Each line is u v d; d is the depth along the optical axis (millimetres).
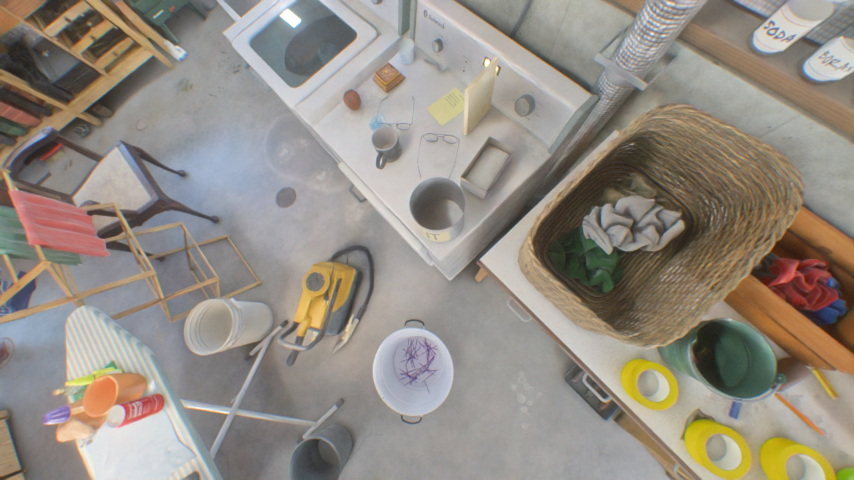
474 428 1551
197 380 1819
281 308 1858
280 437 1672
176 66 2515
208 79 2426
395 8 1042
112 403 892
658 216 716
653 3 558
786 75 569
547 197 908
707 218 789
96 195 1679
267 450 1665
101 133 2444
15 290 908
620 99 771
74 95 2259
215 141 2257
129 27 2370
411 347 1690
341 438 1517
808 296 690
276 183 2089
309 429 1642
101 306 2041
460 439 1548
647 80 766
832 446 675
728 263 620
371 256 1860
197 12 2534
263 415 1389
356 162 991
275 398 1729
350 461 1593
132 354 970
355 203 1966
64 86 2166
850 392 694
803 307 678
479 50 885
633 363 752
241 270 1961
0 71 1922
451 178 929
